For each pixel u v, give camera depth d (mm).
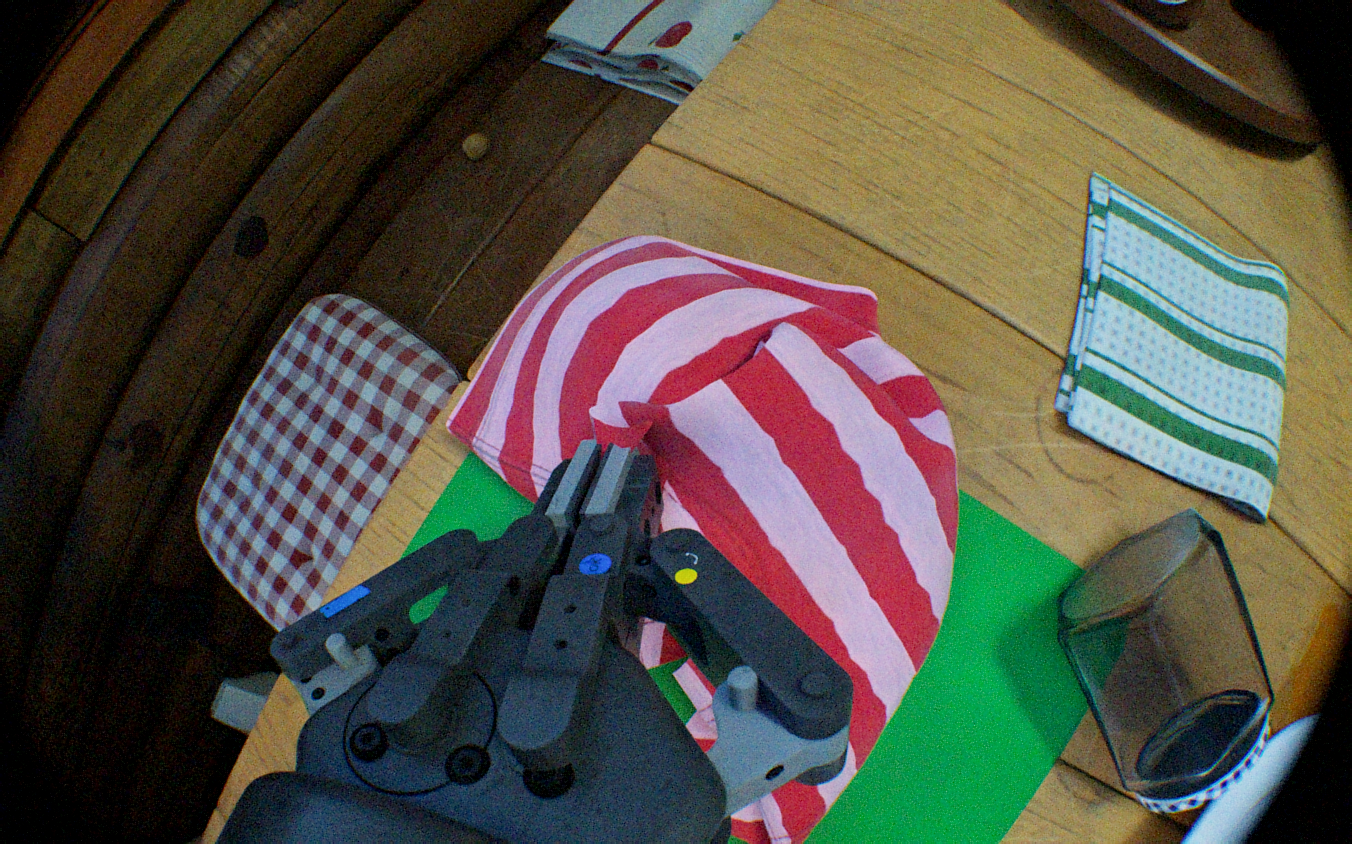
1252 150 250
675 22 629
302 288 715
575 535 144
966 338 254
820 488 186
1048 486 231
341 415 597
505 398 242
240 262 594
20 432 400
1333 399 203
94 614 558
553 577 125
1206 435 213
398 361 598
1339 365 206
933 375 253
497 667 112
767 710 103
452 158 725
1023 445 238
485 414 252
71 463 477
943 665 218
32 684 475
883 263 270
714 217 290
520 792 87
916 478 190
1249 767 123
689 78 639
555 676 99
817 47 313
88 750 595
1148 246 241
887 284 267
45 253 359
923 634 207
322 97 587
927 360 255
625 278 215
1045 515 228
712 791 86
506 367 246
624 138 684
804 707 94
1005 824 192
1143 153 263
